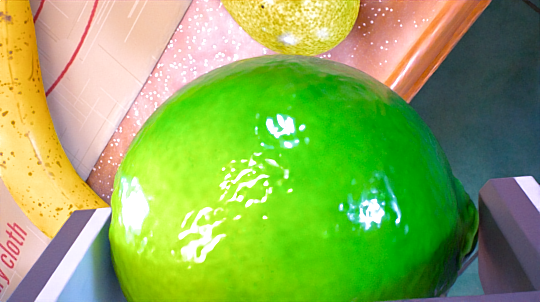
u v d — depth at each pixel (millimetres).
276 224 117
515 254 118
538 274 110
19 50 420
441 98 1291
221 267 118
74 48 439
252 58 138
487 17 1233
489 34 1238
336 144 121
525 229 121
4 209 484
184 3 406
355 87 130
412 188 124
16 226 484
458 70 1269
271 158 119
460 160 1302
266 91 126
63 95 449
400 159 125
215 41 405
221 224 118
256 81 128
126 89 432
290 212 117
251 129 121
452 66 1272
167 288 123
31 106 425
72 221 142
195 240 119
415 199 124
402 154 125
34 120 425
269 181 118
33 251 484
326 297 118
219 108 126
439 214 128
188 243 120
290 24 327
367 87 132
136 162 130
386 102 131
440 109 1295
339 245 118
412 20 364
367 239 119
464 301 81
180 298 122
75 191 430
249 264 117
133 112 435
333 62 138
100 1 425
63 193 425
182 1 406
